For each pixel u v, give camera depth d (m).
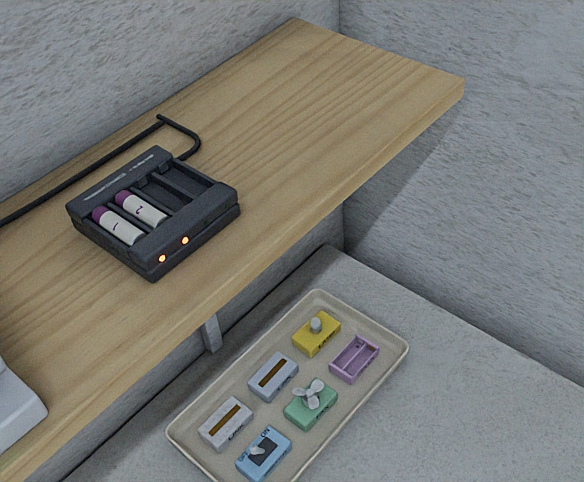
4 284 0.494
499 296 0.893
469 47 0.696
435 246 0.920
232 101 0.628
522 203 0.771
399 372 0.845
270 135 0.588
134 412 0.842
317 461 0.775
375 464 0.767
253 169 0.559
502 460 0.759
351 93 0.620
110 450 0.807
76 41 0.545
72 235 0.523
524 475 0.746
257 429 0.804
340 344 0.876
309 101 0.618
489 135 0.744
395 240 0.973
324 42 0.684
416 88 0.616
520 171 0.745
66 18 0.530
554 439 0.771
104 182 0.521
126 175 0.524
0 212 0.548
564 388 0.813
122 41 0.577
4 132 0.534
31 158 0.562
